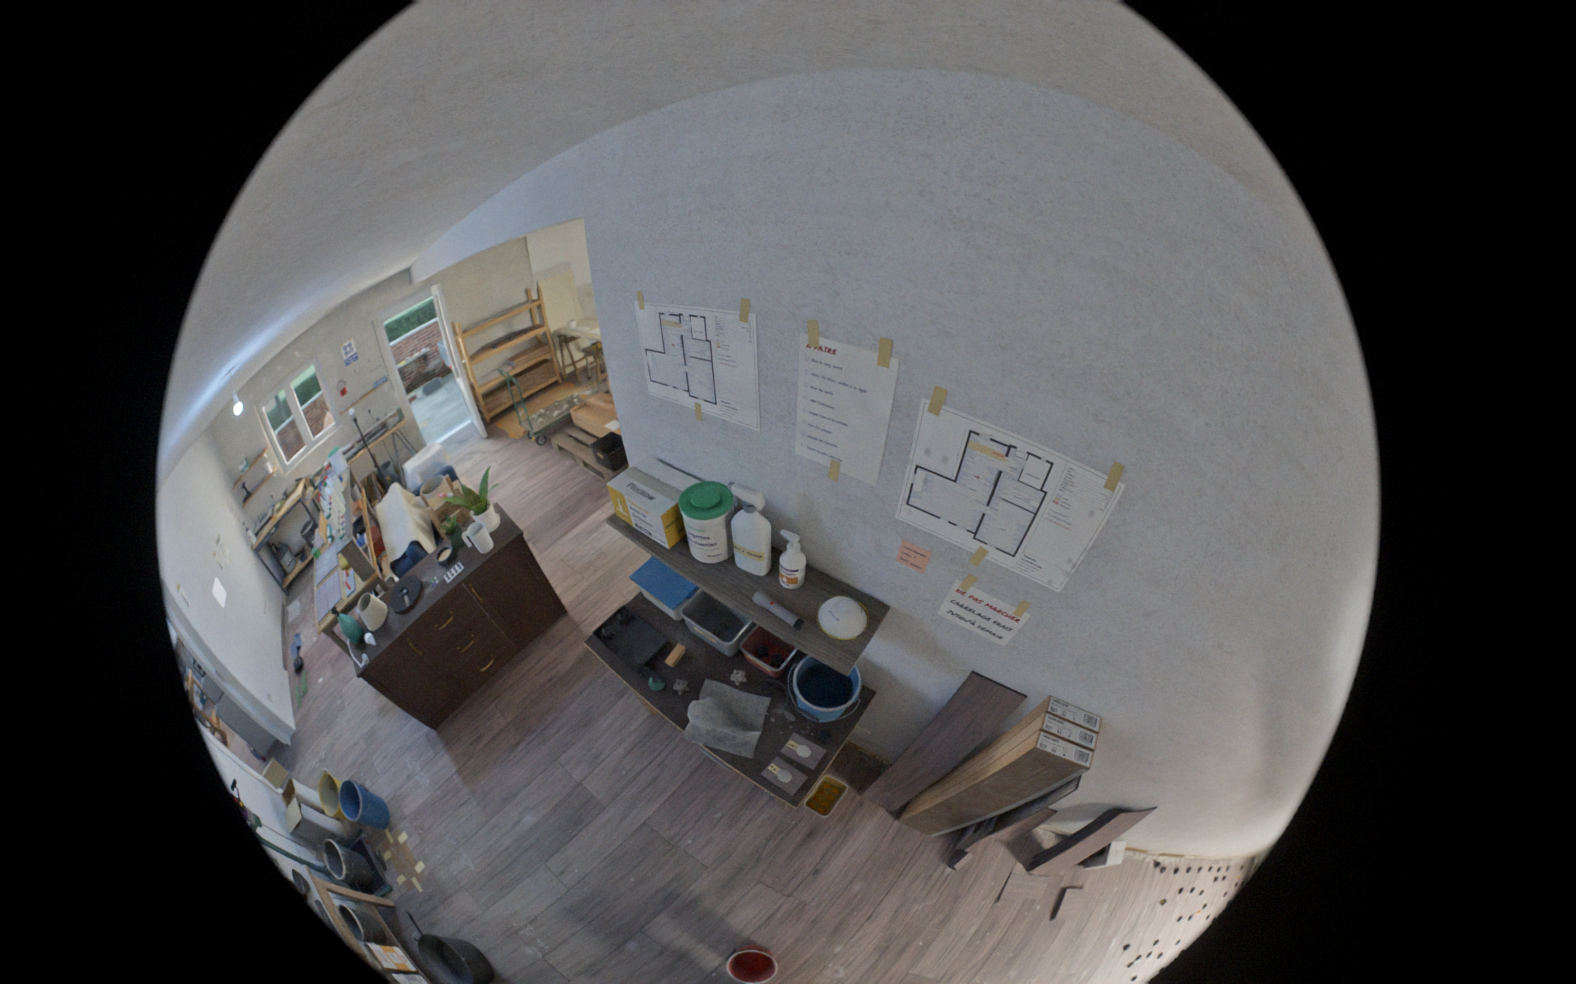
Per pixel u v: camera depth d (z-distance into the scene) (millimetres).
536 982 544
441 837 1128
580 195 863
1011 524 708
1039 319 482
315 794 695
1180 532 453
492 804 1422
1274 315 148
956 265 517
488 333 4381
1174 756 588
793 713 1297
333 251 487
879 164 475
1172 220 230
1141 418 438
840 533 1030
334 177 151
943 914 1039
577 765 1724
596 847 1371
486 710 1879
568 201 902
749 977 799
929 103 354
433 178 492
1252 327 201
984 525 751
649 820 1535
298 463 2358
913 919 1052
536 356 4877
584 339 5631
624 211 822
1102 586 623
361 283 1676
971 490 731
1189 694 517
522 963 632
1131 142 195
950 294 553
